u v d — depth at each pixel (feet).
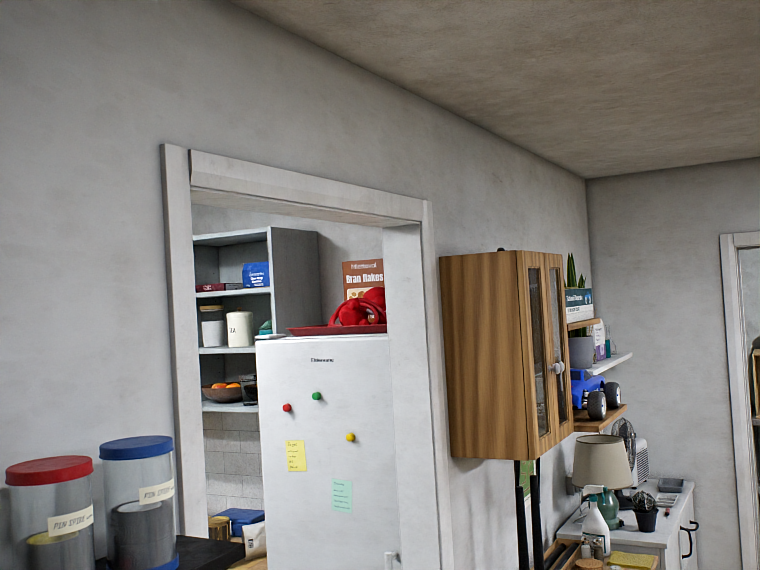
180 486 4.067
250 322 10.294
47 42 3.521
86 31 3.727
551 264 7.817
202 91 4.459
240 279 10.990
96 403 3.638
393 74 6.456
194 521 4.115
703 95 7.806
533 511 7.923
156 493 3.307
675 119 8.858
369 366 7.682
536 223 10.396
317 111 5.573
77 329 3.568
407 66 6.259
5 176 3.285
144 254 3.973
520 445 6.983
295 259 9.901
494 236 8.839
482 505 7.972
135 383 3.862
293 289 9.817
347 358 7.806
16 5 3.387
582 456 10.085
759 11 5.464
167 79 4.206
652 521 9.866
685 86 7.410
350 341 7.787
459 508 7.430
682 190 12.439
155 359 3.995
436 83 6.801
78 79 3.665
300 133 5.354
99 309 3.690
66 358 3.504
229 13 4.730
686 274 12.420
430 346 7.012
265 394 8.316
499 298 7.069
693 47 6.205
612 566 8.978
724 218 12.140
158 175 4.099
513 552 8.732
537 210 10.479
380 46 5.732
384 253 7.205
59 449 3.439
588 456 10.014
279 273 9.567
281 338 8.466
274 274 9.472
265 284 10.084
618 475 9.898
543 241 10.645
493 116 8.179
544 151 10.374
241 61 4.807
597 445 9.973
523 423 6.968
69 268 3.550
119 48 3.909
